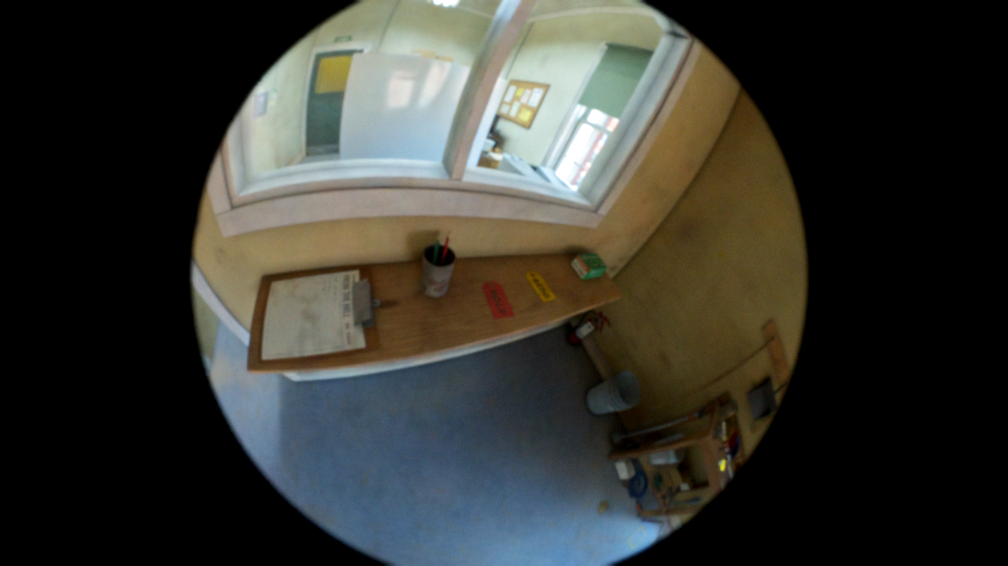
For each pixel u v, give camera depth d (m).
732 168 0.561
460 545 0.430
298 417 0.608
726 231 0.705
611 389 1.189
